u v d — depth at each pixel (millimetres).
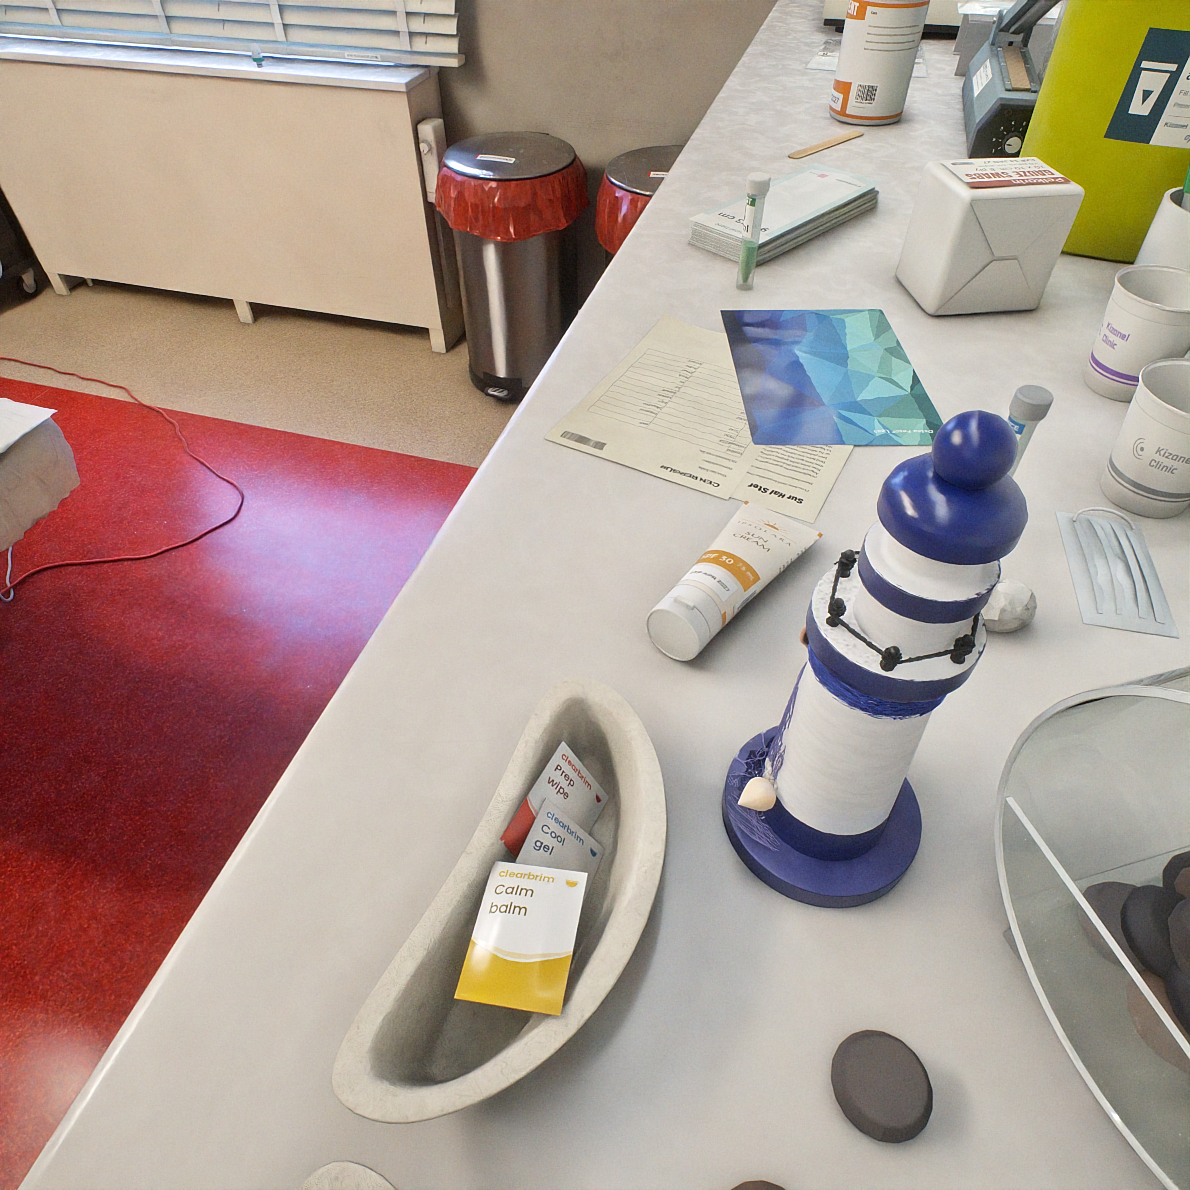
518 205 1992
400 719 422
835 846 344
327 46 2191
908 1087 291
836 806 324
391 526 2036
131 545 1993
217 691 1678
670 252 820
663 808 344
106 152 2466
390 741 413
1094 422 606
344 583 1896
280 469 2204
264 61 2209
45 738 1599
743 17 1930
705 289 762
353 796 391
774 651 452
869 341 691
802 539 496
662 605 430
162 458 2243
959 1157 288
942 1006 323
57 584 1900
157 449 2272
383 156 2222
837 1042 314
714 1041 315
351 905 353
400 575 1913
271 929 346
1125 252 785
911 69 1063
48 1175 286
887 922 347
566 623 468
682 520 531
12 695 1674
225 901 355
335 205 2368
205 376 2542
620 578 494
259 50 2136
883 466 570
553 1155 290
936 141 1052
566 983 317
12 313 2843
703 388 638
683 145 2126
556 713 380
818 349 681
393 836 376
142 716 1635
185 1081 307
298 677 1702
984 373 655
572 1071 308
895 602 249
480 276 2174
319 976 333
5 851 1433
